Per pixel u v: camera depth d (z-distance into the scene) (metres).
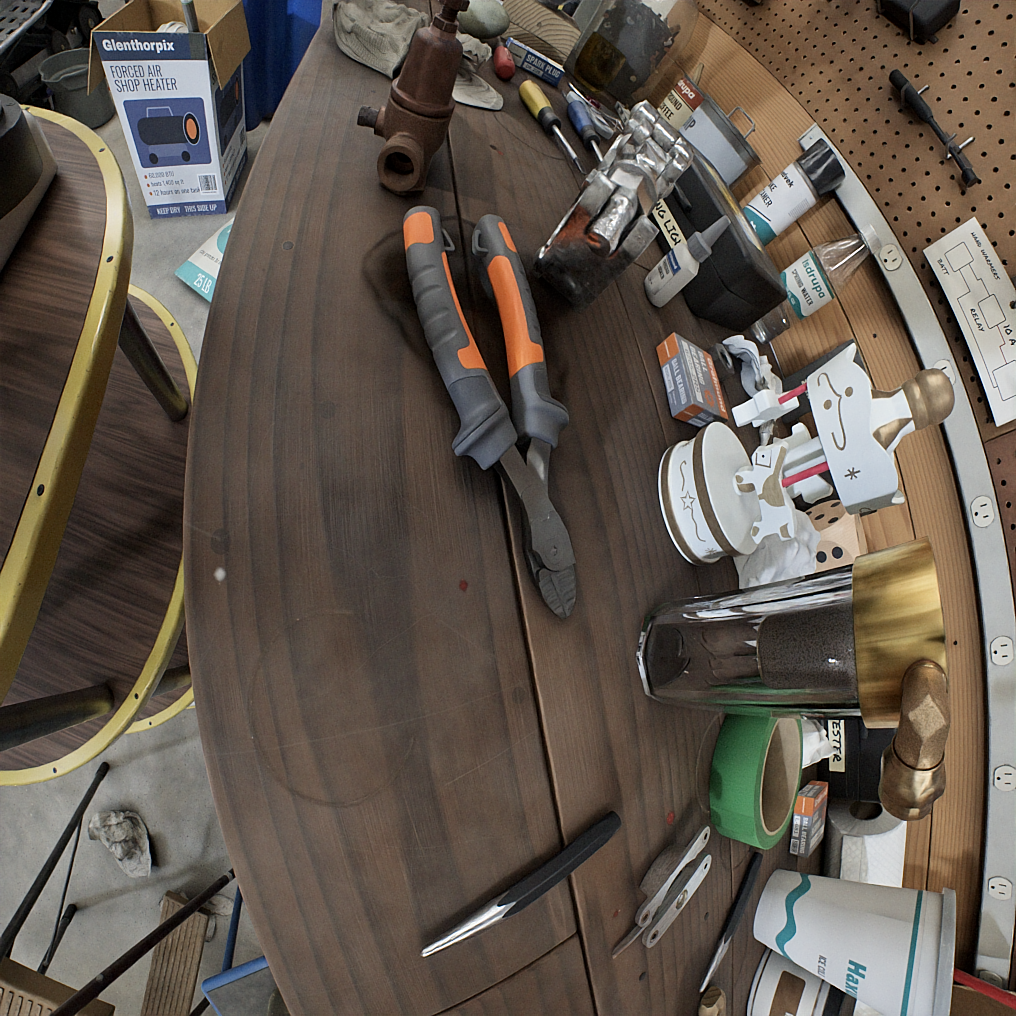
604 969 0.118
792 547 0.247
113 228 0.118
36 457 0.082
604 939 0.124
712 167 0.344
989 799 0.151
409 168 0.161
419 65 0.115
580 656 0.162
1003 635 0.175
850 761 0.238
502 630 0.147
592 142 0.321
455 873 0.108
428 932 0.094
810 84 0.314
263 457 0.115
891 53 0.180
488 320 0.185
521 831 0.126
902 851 0.175
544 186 0.260
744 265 0.266
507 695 0.140
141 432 0.263
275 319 0.128
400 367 0.154
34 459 0.081
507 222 0.220
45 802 0.293
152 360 0.212
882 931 0.093
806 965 0.123
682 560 0.217
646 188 0.127
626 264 0.138
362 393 0.142
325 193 0.154
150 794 0.483
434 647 0.131
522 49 0.324
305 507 0.120
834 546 0.261
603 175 0.113
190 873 0.469
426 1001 0.081
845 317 0.369
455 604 0.140
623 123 0.475
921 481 0.295
